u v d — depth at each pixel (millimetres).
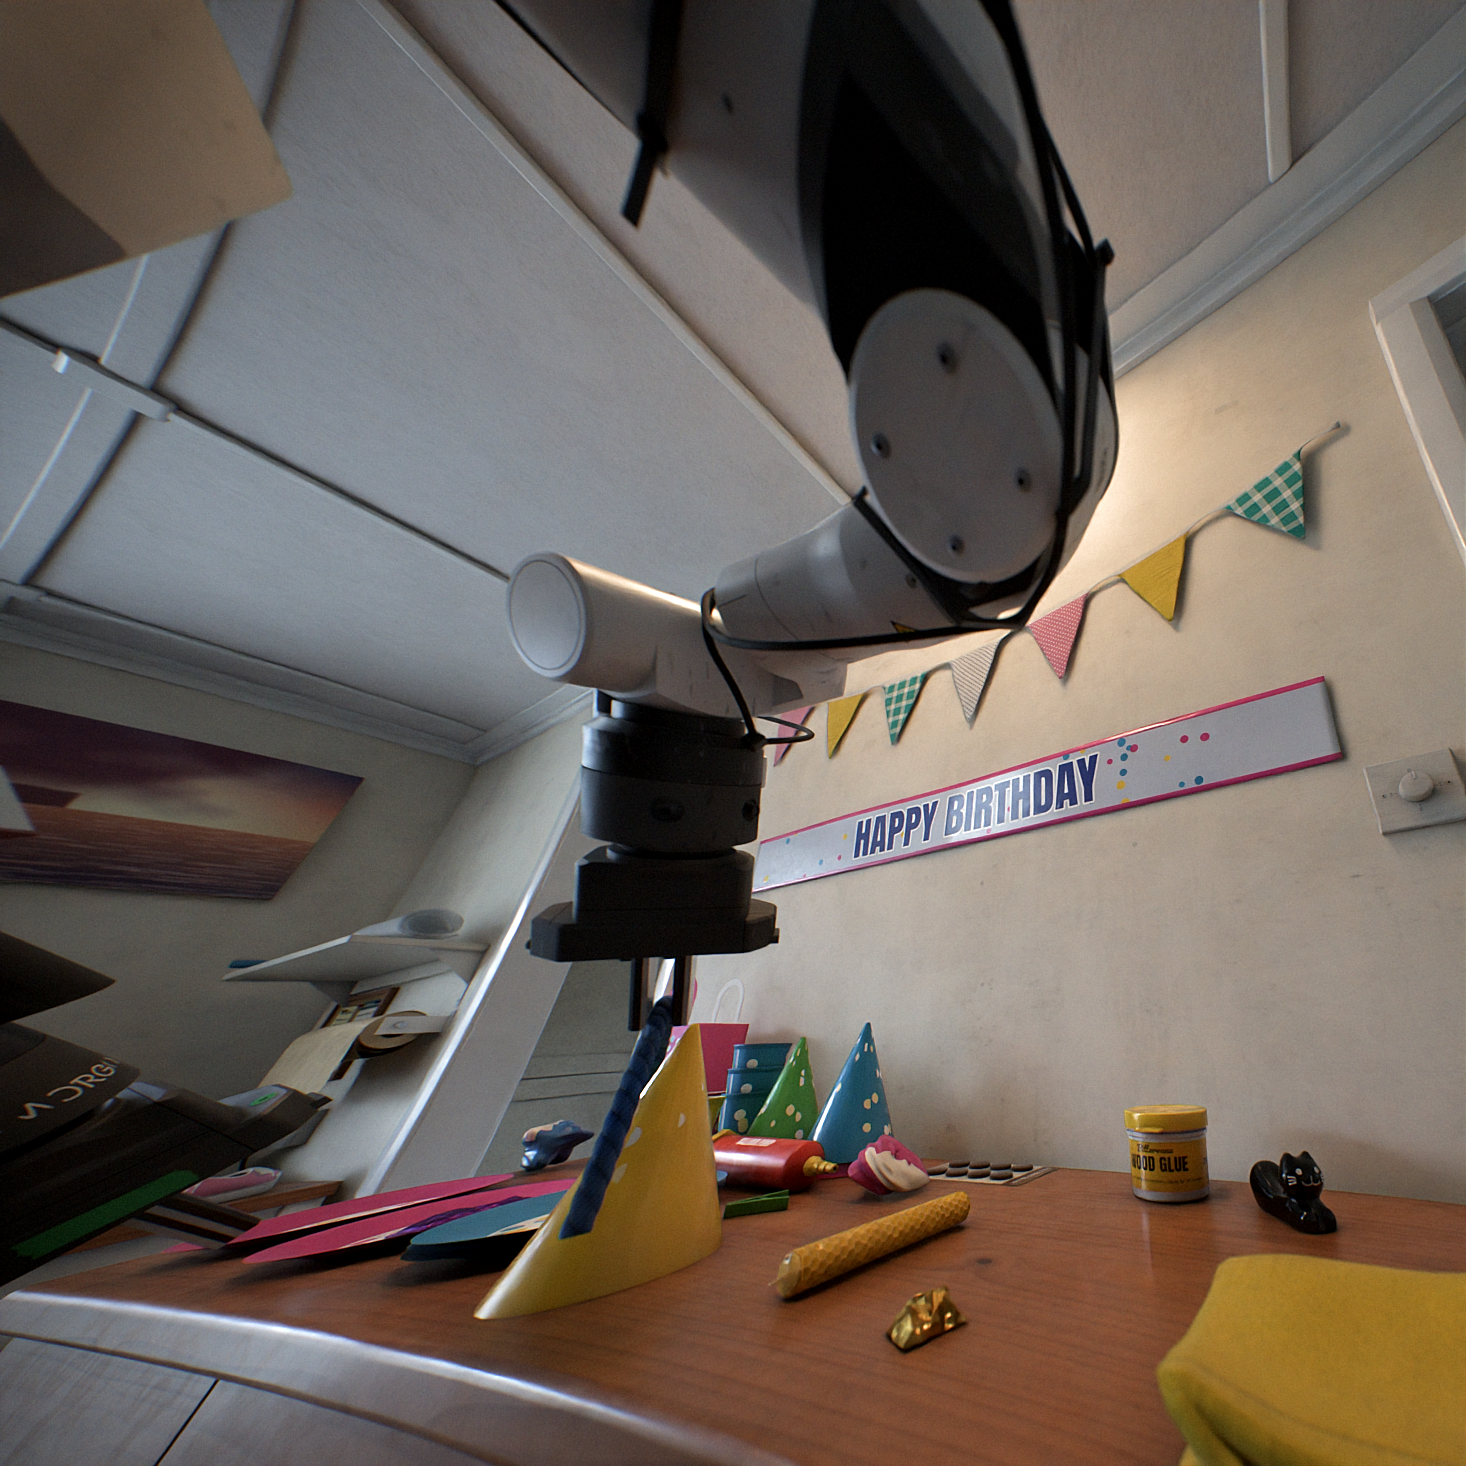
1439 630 617
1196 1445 145
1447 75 880
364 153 973
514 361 1172
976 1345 239
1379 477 729
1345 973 540
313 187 1012
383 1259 469
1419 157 899
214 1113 415
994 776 882
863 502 203
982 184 147
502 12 857
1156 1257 326
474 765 2476
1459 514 637
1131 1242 352
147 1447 412
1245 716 692
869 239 153
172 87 224
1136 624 855
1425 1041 491
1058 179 195
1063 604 948
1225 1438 144
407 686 2080
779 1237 399
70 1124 387
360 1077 1702
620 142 927
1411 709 600
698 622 313
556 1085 2077
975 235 148
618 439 1285
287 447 1358
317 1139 1649
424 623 1802
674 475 1352
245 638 1893
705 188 178
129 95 215
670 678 301
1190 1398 150
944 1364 227
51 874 1813
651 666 294
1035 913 752
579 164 949
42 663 1899
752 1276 332
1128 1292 282
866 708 1160
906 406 171
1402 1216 396
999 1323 256
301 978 1891
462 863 2084
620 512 1441
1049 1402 201
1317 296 911
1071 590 963
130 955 1874
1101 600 915
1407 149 897
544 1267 332
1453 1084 472
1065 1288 289
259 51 910
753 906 388
